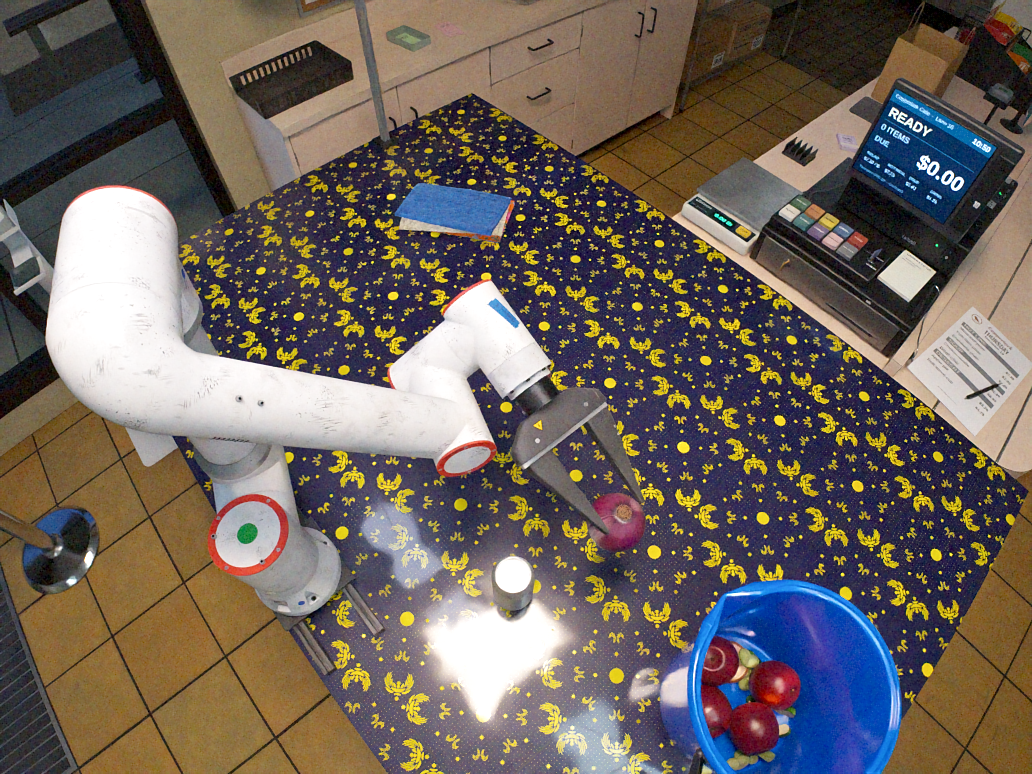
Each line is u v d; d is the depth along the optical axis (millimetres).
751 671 827
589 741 801
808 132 1685
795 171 1571
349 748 1539
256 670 1652
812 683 759
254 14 1699
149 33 1568
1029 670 1567
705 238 1414
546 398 706
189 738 1534
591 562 948
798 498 1001
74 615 1718
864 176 1182
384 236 1368
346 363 1169
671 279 1285
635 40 2480
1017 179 1536
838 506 990
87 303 404
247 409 482
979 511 973
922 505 985
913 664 835
